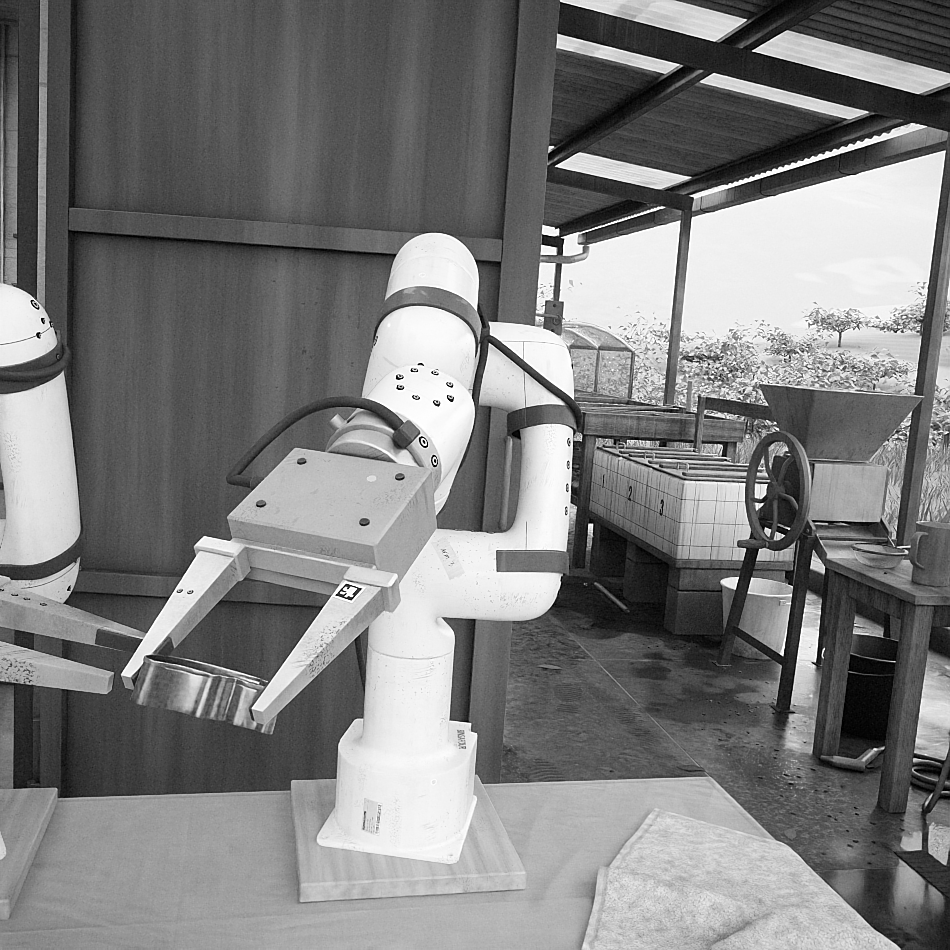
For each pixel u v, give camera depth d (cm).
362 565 55.4
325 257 178.8
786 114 500.5
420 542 60.8
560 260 977.9
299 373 181.6
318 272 179.2
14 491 73.1
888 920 215.4
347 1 172.9
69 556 78.0
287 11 172.9
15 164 551.9
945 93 422.1
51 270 175.2
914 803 275.4
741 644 401.0
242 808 96.8
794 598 342.6
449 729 96.6
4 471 72.8
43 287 182.2
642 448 528.3
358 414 64.6
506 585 85.5
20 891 80.3
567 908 83.4
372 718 88.5
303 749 191.4
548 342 90.0
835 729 300.5
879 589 272.5
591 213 882.3
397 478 59.8
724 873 90.1
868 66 412.3
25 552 75.3
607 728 314.9
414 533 59.7
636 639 416.4
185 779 191.7
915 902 223.6
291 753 191.5
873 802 274.3
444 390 67.7
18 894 79.3
